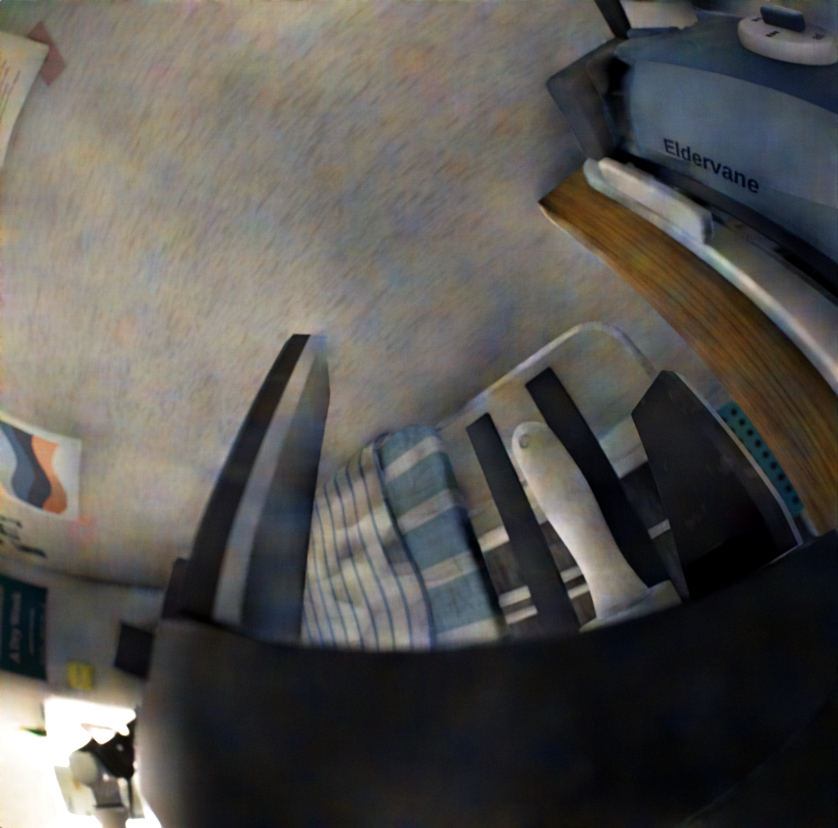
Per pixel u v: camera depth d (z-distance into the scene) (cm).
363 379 34.2
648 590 13.1
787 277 9.3
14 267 11.9
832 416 8.0
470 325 32.5
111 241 15.5
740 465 5.7
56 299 15.9
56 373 20.1
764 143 6.8
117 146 11.3
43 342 17.5
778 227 8.1
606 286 32.8
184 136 13.0
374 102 15.5
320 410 7.4
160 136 12.3
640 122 11.8
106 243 15.4
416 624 22.6
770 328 10.8
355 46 12.3
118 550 50.1
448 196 21.8
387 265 25.1
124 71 7.9
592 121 14.2
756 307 11.4
